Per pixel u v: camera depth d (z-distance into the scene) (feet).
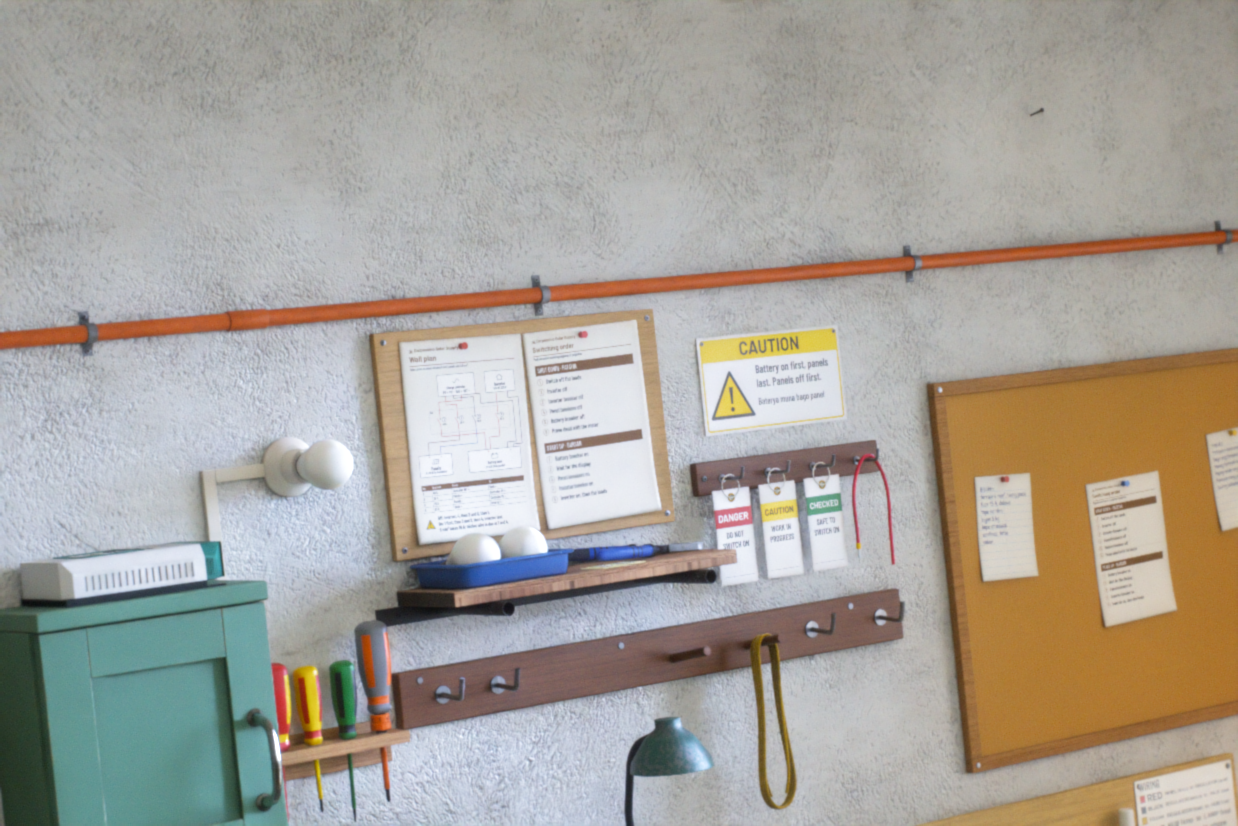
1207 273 13.903
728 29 12.300
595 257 11.848
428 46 11.434
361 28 11.262
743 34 12.345
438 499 11.312
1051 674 13.146
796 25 12.515
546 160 11.732
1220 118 14.006
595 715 11.740
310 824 10.967
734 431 12.204
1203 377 13.803
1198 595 13.713
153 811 10.094
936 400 12.805
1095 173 13.505
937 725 12.787
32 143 10.448
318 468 10.607
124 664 10.030
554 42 11.782
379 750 11.110
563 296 11.667
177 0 10.810
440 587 11.100
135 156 10.680
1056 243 13.340
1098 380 13.404
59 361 10.468
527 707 11.495
